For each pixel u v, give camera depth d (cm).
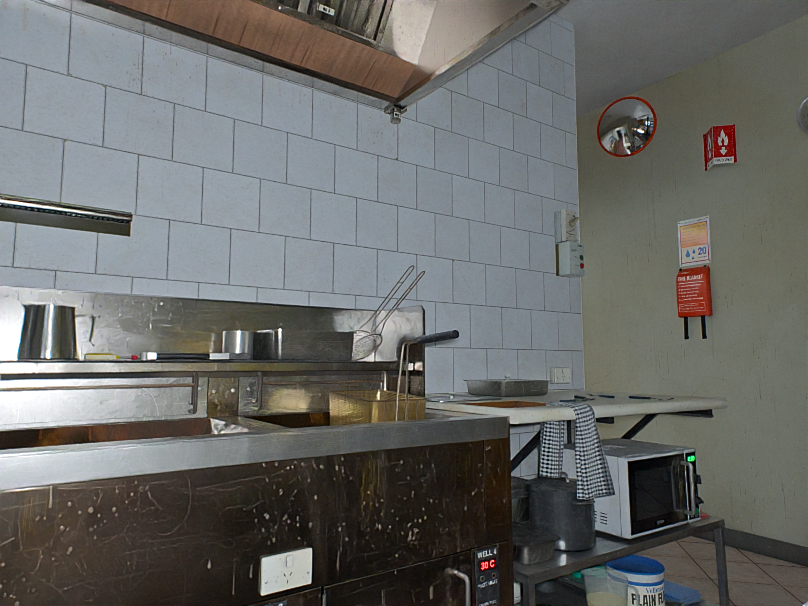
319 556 127.2
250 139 206.1
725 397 340.1
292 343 184.0
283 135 213.8
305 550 124.5
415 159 249.3
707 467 346.3
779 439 315.8
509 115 286.8
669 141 380.0
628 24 325.2
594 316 419.3
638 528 194.5
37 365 139.1
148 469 107.9
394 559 138.3
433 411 183.4
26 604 96.8
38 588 97.9
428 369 243.0
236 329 194.9
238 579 116.7
